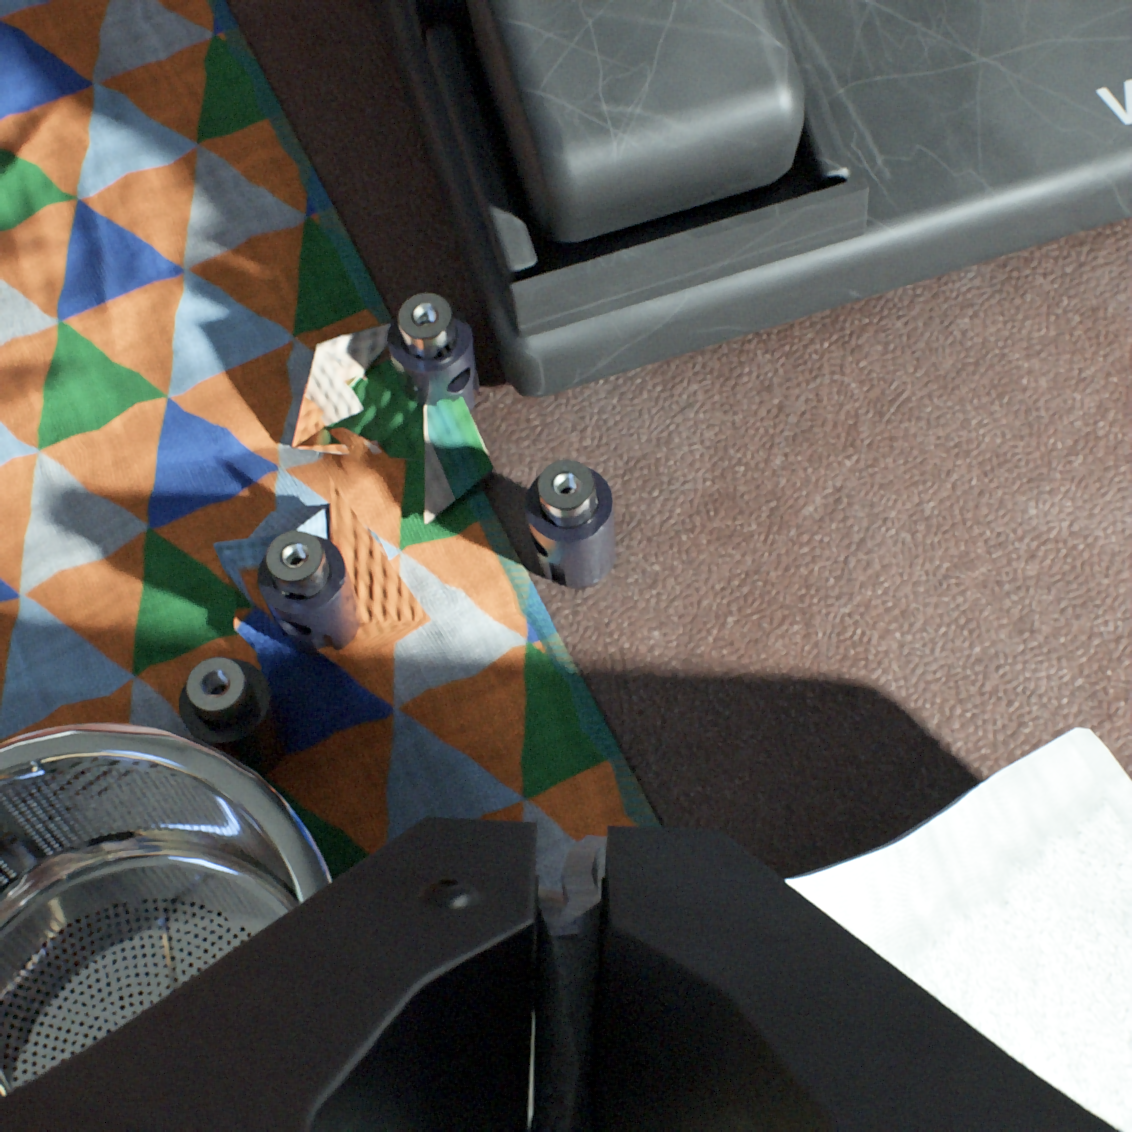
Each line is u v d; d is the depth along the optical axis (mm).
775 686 349
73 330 389
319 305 388
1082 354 373
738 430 371
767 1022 130
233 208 399
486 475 371
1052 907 277
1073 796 304
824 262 361
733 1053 134
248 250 394
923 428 369
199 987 131
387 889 149
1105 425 366
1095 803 308
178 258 395
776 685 349
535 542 354
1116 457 363
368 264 392
